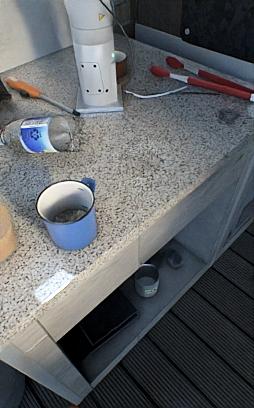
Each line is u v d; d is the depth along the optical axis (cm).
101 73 65.8
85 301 59.2
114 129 67.3
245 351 118.3
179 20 88.2
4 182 57.3
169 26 91.9
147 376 113.7
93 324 109.1
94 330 107.2
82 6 55.6
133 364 116.7
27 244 47.8
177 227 74.1
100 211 51.8
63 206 49.6
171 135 65.1
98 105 71.8
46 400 109.8
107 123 68.9
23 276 44.1
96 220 47.0
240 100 73.4
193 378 112.8
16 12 82.0
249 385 112.3
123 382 112.7
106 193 54.5
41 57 93.7
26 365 56.0
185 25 86.2
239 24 74.9
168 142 63.6
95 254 46.2
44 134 53.9
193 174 57.0
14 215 51.9
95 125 68.5
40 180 57.3
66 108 71.8
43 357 60.1
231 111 70.4
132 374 114.4
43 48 93.1
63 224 40.3
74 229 42.3
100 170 58.6
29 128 55.4
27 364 56.1
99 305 113.7
